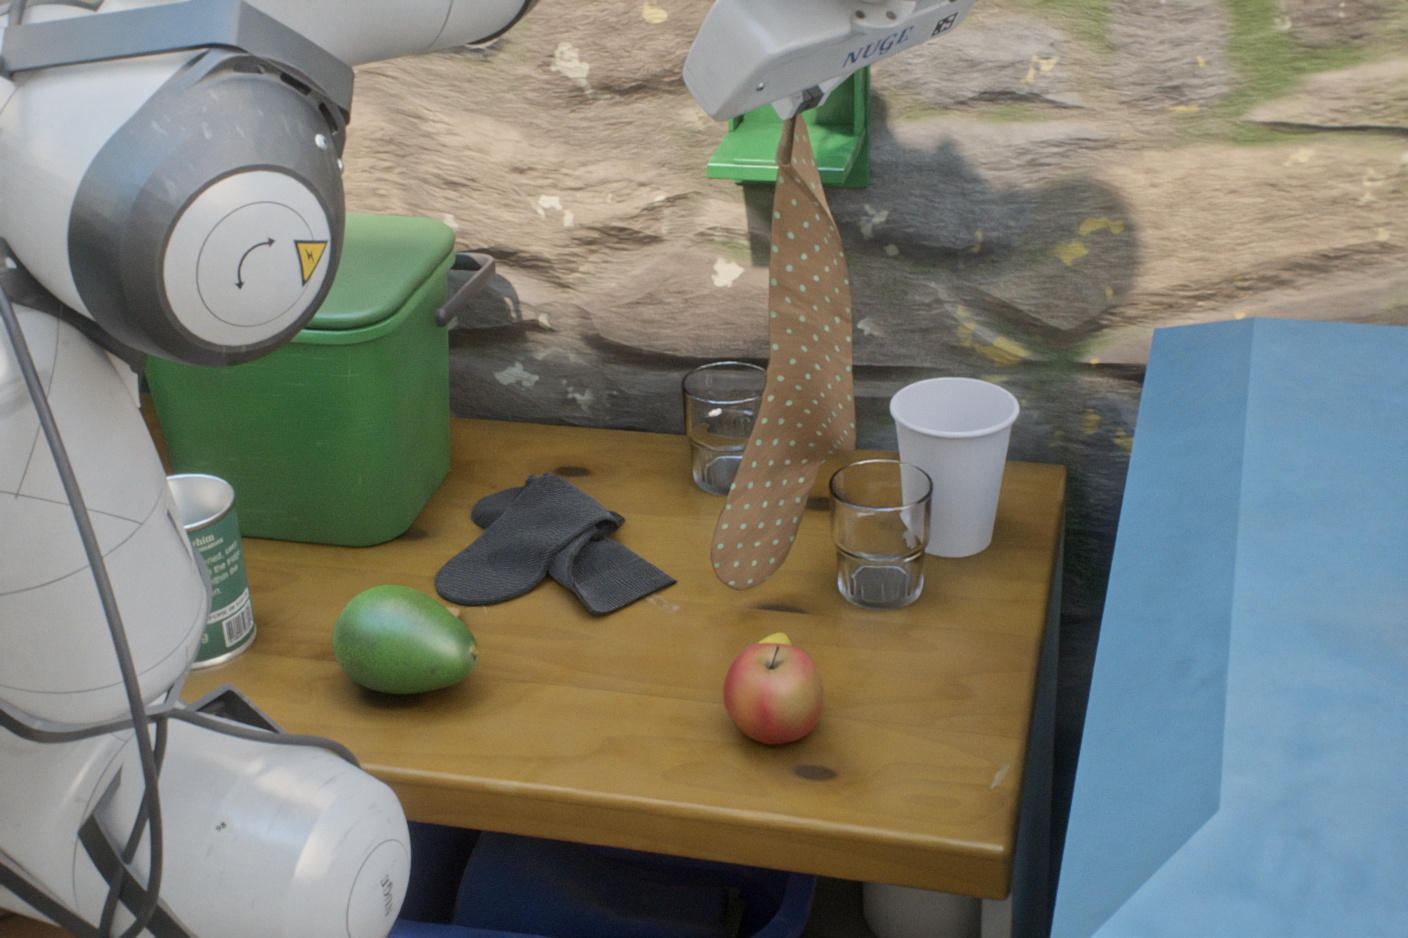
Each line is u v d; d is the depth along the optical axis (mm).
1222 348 1284
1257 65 1377
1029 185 1456
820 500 1512
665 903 1606
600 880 1608
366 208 1607
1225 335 1300
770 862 1191
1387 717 910
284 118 725
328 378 1404
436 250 1468
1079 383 1518
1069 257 1474
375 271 1436
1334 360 1234
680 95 1493
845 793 1195
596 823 1213
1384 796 861
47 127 732
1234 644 966
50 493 768
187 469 1482
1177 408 1248
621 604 1388
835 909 1635
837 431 1314
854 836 1166
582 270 1582
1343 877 833
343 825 872
